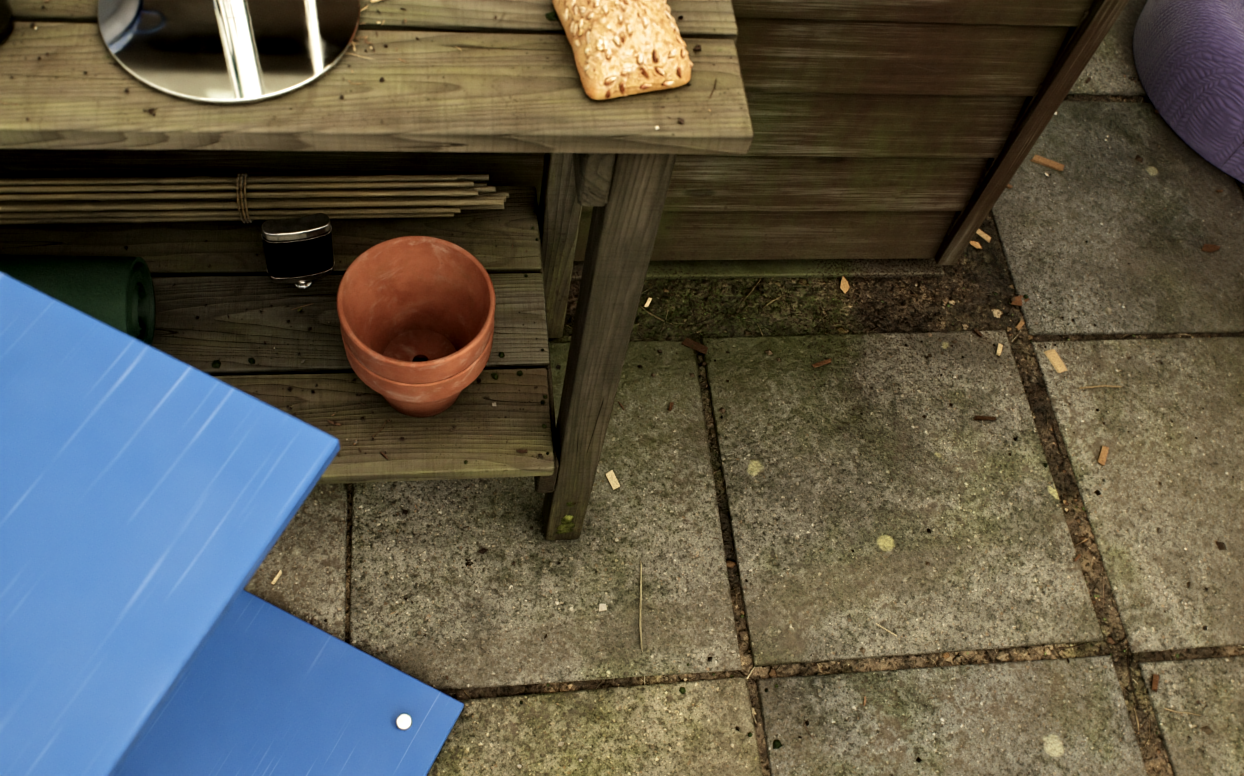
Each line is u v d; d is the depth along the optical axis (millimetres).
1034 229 1786
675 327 1612
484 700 1316
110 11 728
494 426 1202
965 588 1464
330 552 1378
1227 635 1480
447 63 750
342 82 730
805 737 1342
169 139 701
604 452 1495
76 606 579
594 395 1092
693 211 1547
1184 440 1624
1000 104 1414
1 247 1232
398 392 1085
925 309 1684
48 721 550
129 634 575
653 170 803
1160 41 1929
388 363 1039
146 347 657
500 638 1355
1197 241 1818
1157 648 1459
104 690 561
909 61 1324
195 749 1235
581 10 746
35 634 569
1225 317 1747
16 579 582
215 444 632
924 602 1446
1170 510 1563
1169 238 1813
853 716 1362
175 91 702
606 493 1466
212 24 733
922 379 1617
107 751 547
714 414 1545
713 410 1549
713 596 1417
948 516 1513
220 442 633
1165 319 1729
